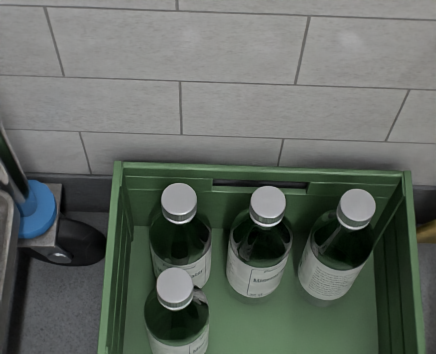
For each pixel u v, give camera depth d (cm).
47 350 89.7
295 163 84.0
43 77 69.8
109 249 76.9
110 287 75.4
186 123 76.7
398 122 75.5
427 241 94.1
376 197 85.8
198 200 87.8
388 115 74.3
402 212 81.0
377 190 84.1
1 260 70.8
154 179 83.0
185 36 63.7
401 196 80.8
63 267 93.8
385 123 75.7
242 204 88.4
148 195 86.9
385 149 80.6
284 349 89.6
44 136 79.9
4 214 74.9
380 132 77.3
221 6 60.1
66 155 83.7
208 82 69.9
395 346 82.1
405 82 69.0
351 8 59.9
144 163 80.8
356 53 65.2
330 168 81.1
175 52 65.8
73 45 65.2
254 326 90.6
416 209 93.3
